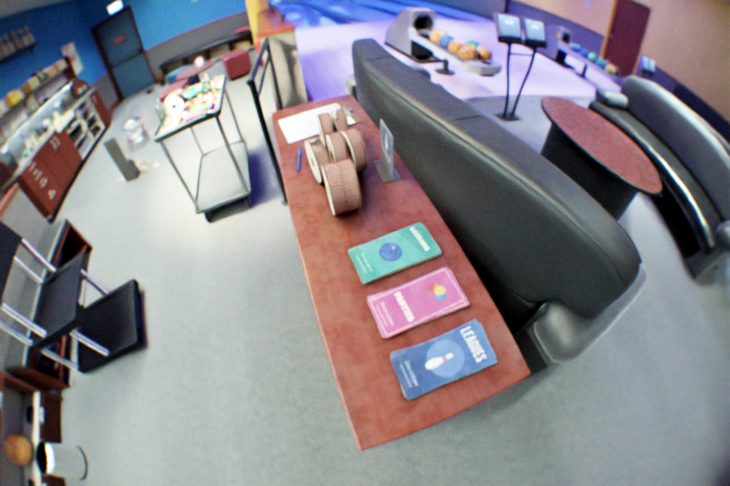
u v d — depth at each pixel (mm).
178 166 2404
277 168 1706
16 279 1036
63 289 1002
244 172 1988
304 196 879
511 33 1829
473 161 776
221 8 4179
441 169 928
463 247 1070
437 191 1021
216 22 4386
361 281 693
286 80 2302
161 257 1737
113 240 1885
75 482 682
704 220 1104
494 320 607
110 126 3745
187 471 924
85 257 1146
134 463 889
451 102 902
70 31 2346
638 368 1036
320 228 798
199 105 1406
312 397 1200
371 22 5774
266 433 1089
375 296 655
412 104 923
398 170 928
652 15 2324
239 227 1849
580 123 1597
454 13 7184
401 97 963
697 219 1165
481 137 765
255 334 1398
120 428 1001
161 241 1829
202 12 4065
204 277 1623
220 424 1102
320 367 1289
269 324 1431
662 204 1738
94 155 3083
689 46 1908
